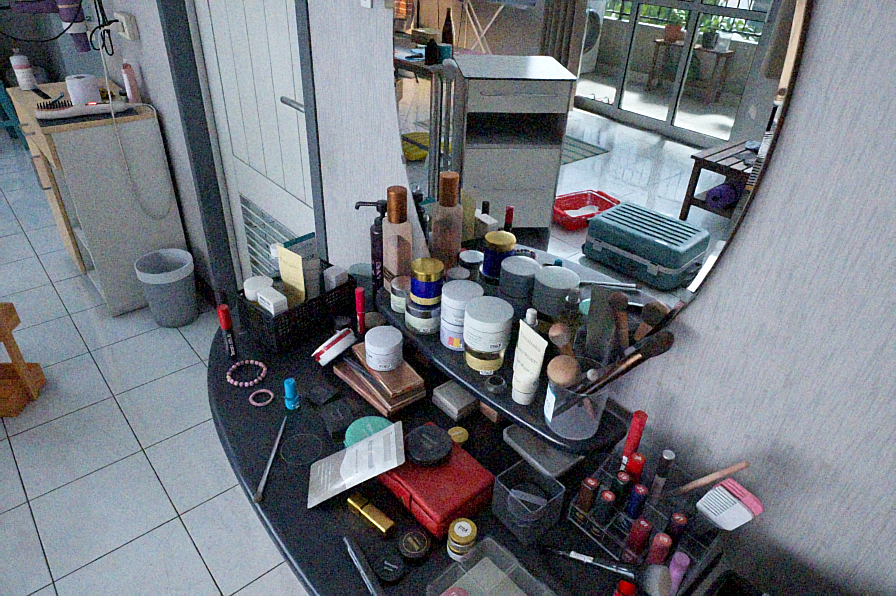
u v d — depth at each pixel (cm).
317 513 77.8
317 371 101.7
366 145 115.0
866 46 50.0
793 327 62.8
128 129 206.8
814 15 52.1
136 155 212.2
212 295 236.0
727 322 68.5
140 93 224.0
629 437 76.0
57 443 178.2
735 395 70.9
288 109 155.5
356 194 124.4
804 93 54.7
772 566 75.0
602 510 73.0
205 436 182.9
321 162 131.5
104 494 163.6
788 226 59.8
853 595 67.8
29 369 197.4
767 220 61.2
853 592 67.7
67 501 161.2
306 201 165.8
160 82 200.8
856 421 61.0
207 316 236.2
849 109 52.5
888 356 56.7
